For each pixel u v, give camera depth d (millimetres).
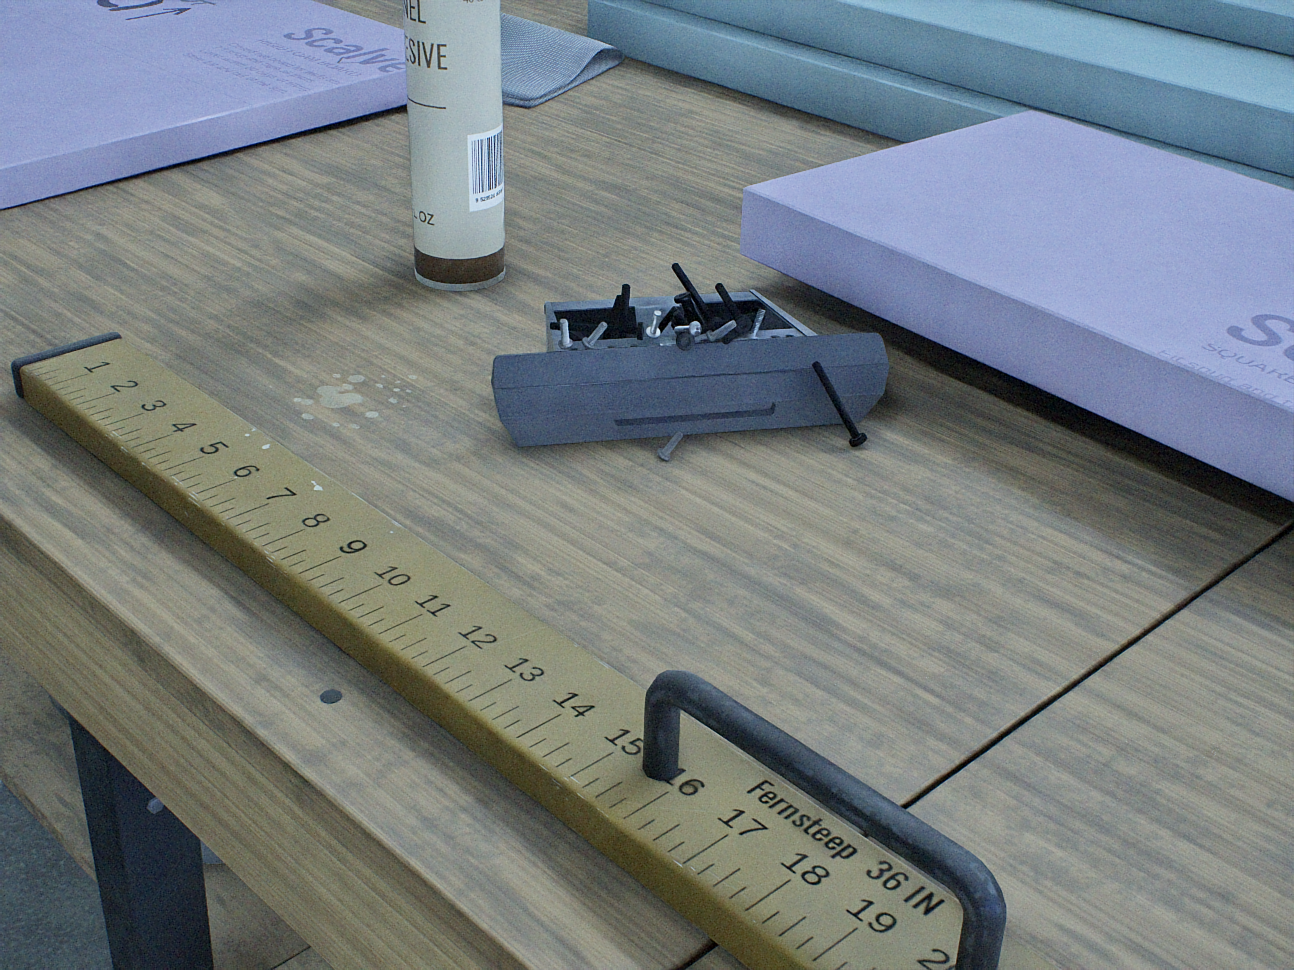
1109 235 796
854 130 1139
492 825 509
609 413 719
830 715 563
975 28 1091
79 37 1187
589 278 894
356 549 611
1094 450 737
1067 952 469
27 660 739
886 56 1138
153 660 592
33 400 737
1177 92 991
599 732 521
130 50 1160
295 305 852
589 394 714
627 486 696
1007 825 516
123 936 1130
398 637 562
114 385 723
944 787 531
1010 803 525
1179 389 673
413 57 820
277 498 642
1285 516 690
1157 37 1084
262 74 1115
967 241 783
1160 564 654
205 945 1160
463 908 479
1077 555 658
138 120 1025
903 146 908
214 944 1277
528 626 571
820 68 1149
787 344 733
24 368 737
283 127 1078
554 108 1165
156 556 638
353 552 609
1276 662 597
